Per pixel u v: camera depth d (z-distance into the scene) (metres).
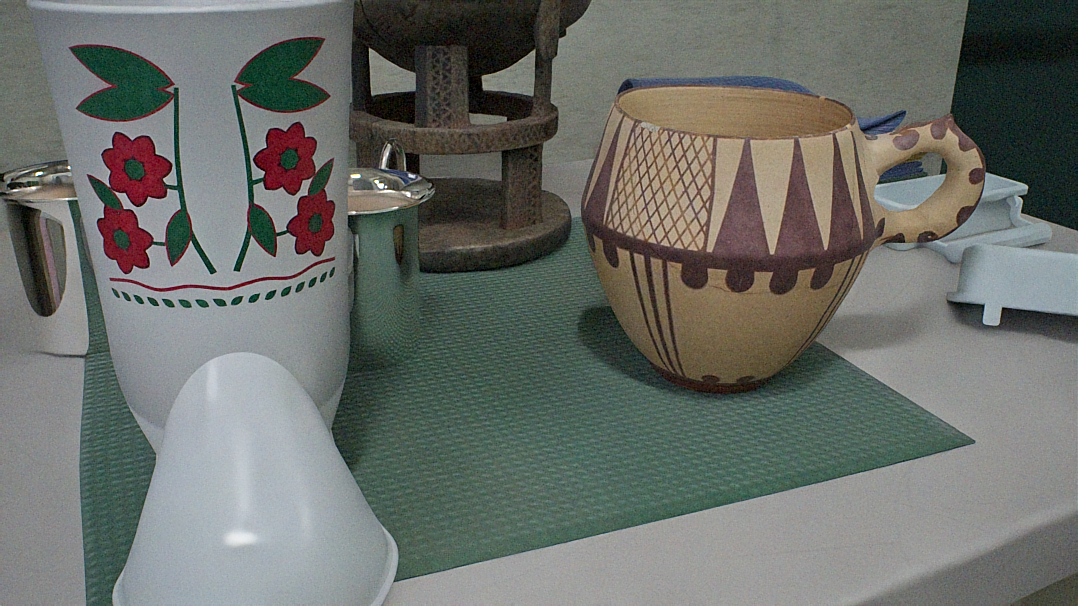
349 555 0.274
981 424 0.389
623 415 0.390
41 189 0.445
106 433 0.369
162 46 0.239
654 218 0.356
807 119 0.425
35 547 0.305
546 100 0.549
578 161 0.775
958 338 0.467
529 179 0.552
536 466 0.353
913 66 0.932
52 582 0.289
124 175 0.256
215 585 0.254
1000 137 1.318
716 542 0.314
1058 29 1.300
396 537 0.312
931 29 0.926
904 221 0.394
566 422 0.384
